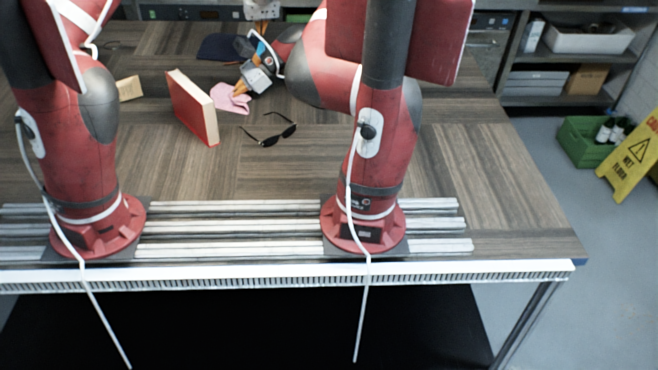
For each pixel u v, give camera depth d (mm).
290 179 1291
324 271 1072
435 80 842
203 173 1297
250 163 1335
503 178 1324
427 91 1650
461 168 1350
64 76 774
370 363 1617
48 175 921
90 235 1009
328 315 1748
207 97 1309
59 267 1052
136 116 1482
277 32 1949
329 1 834
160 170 1300
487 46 2431
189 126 1445
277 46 1491
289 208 1170
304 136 1436
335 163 1347
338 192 1044
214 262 1076
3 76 1628
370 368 1604
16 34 741
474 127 1501
